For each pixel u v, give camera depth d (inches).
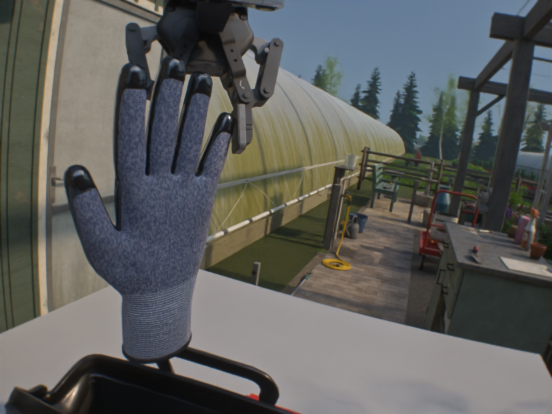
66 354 31.21
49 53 67.11
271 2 10.68
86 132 82.16
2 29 56.86
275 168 211.18
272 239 198.31
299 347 39.07
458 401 32.00
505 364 38.70
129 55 11.89
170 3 12.31
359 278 159.82
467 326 77.58
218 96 168.83
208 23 11.96
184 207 11.77
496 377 36.09
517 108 109.64
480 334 76.75
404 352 40.15
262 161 196.15
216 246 152.34
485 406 31.29
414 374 36.08
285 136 233.73
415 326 122.29
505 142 112.23
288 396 31.10
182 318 12.81
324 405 30.42
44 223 74.40
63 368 29.28
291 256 176.52
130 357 12.31
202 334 38.90
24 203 69.19
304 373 34.67
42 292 76.28
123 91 9.46
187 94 11.21
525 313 72.99
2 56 58.27
